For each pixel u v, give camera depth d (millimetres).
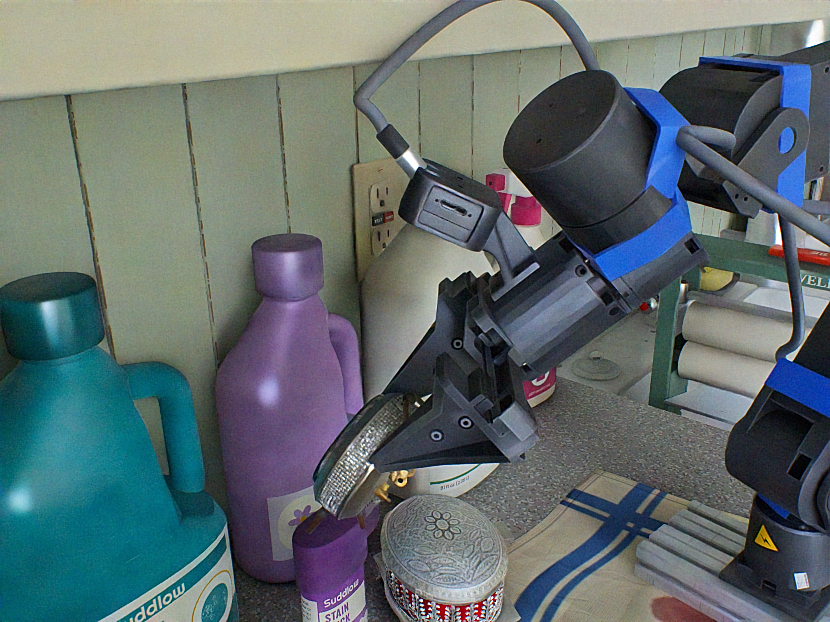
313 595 502
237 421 584
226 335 667
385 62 387
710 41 1293
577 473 780
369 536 693
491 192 415
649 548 625
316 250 583
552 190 358
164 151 583
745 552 588
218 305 653
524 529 699
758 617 562
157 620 500
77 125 529
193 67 317
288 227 694
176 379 523
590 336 410
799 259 818
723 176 347
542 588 628
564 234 407
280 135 665
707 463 793
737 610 574
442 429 407
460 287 477
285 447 592
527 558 662
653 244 375
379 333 689
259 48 339
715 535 639
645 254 378
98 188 550
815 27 1292
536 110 379
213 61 323
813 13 902
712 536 638
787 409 541
